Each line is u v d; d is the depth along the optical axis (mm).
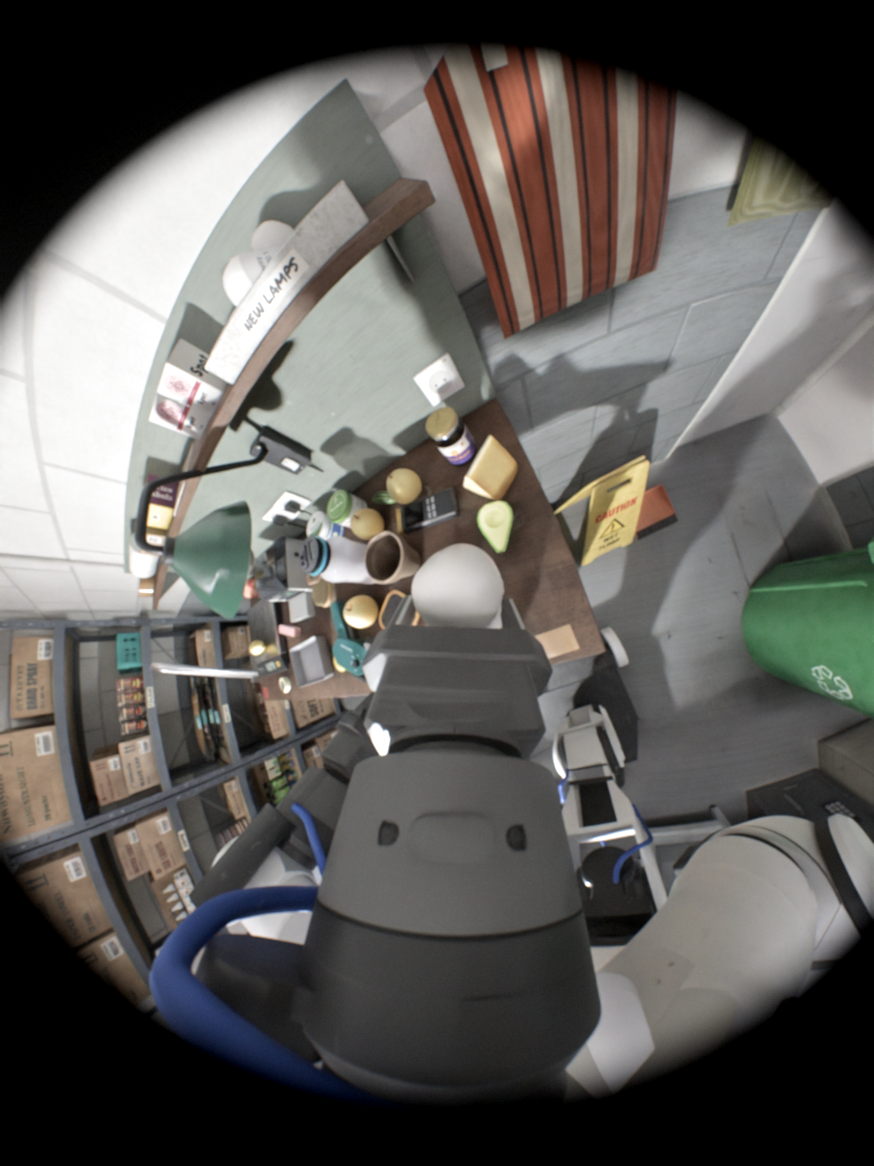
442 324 300
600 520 793
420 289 241
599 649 358
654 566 1006
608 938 144
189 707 1131
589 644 365
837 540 580
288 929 88
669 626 955
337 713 1737
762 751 672
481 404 486
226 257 127
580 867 298
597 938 150
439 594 168
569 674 980
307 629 712
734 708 772
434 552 513
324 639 652
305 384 325
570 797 417
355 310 245
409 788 53
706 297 267
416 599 184
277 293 134
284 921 89
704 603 889
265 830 134
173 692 1077
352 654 548
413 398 427
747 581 800
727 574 846
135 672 867
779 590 612
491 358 397
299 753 1340
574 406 573
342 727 261
